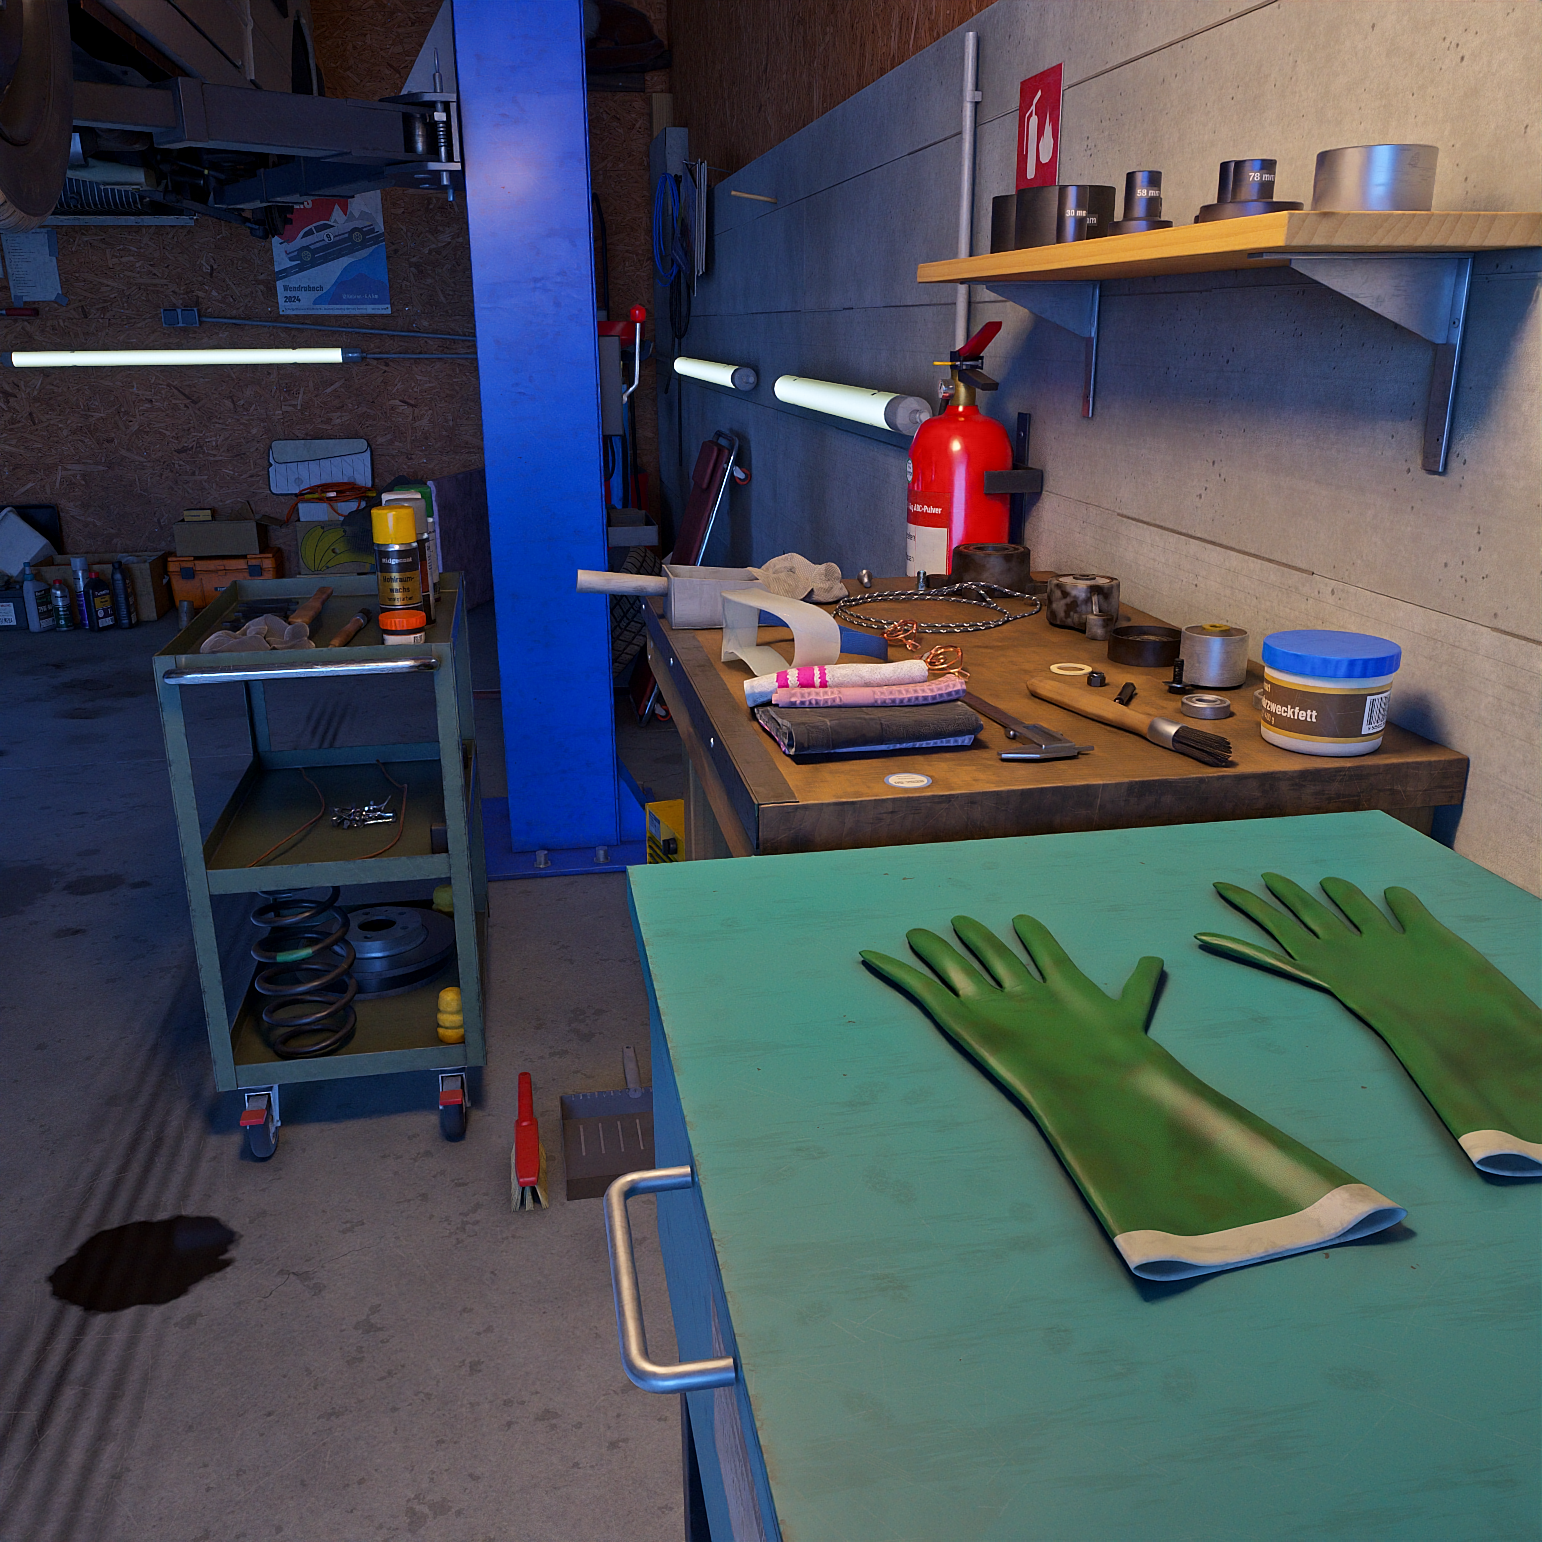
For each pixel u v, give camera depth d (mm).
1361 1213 539
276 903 2158
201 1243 1929
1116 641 1355
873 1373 473
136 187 4193
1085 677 1304
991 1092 645
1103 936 807
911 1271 524
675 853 2589
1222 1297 509
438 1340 1742
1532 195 962
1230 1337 489
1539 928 813
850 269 2836
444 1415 1622
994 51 1954
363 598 2434
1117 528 1656
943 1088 649
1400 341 1113
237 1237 1942
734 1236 545
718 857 1797
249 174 4447
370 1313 1790
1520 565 996
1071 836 964
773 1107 634
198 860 1959
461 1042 2199
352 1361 1708
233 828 2235
